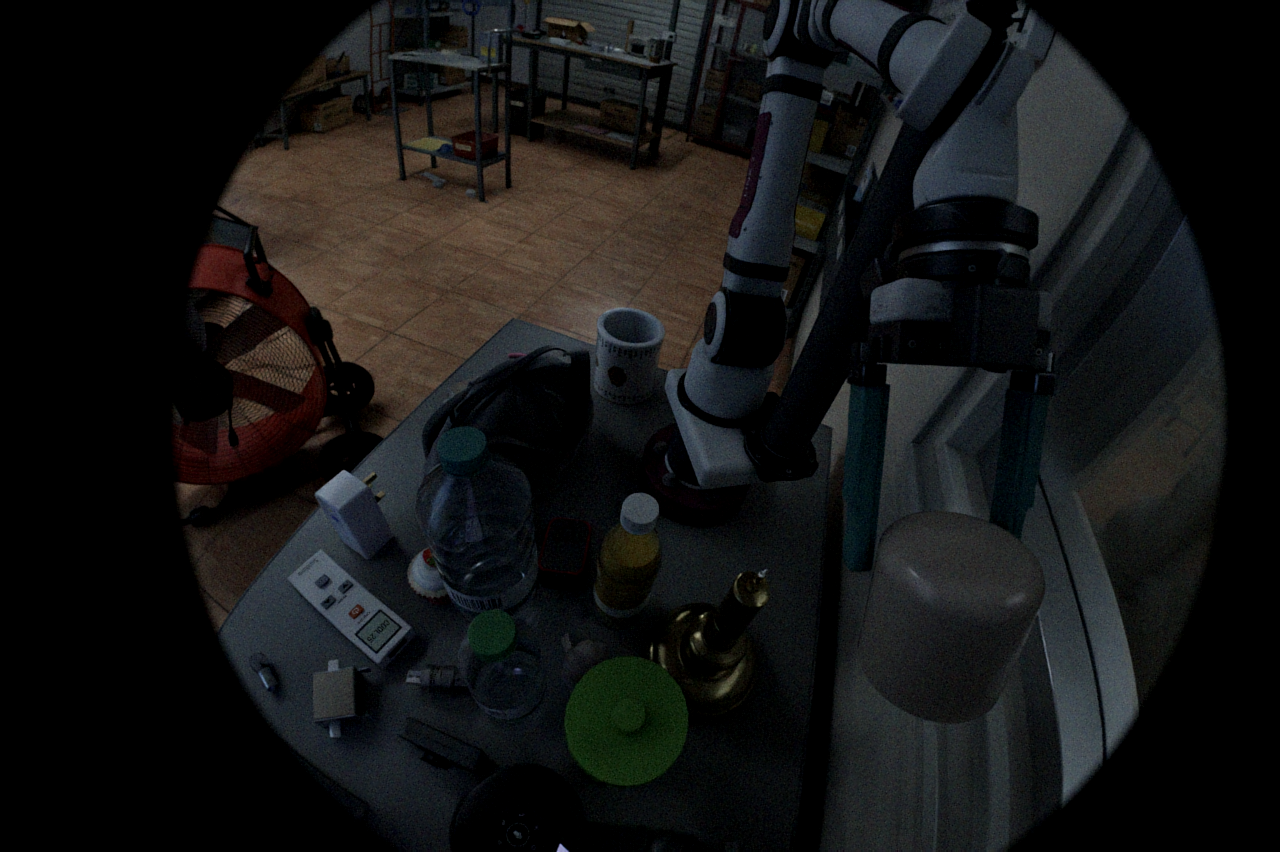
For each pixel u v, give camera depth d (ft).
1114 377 1.183
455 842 1.101
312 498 4.244
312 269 6.774
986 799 0.812
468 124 13.425
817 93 1.334
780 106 1.342
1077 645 1.004
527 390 1.866
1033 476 0.752
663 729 1.129
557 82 17.472
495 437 1.682
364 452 4.207
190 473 3.489
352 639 1.447
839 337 1.330
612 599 1.591
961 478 1.482
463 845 1.098
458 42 14.554
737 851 1.288
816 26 1.086
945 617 0.616
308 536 1.710
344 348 5.749
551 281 7.912
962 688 0.644
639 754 1.076
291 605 1.512
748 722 1.631
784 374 7.484
